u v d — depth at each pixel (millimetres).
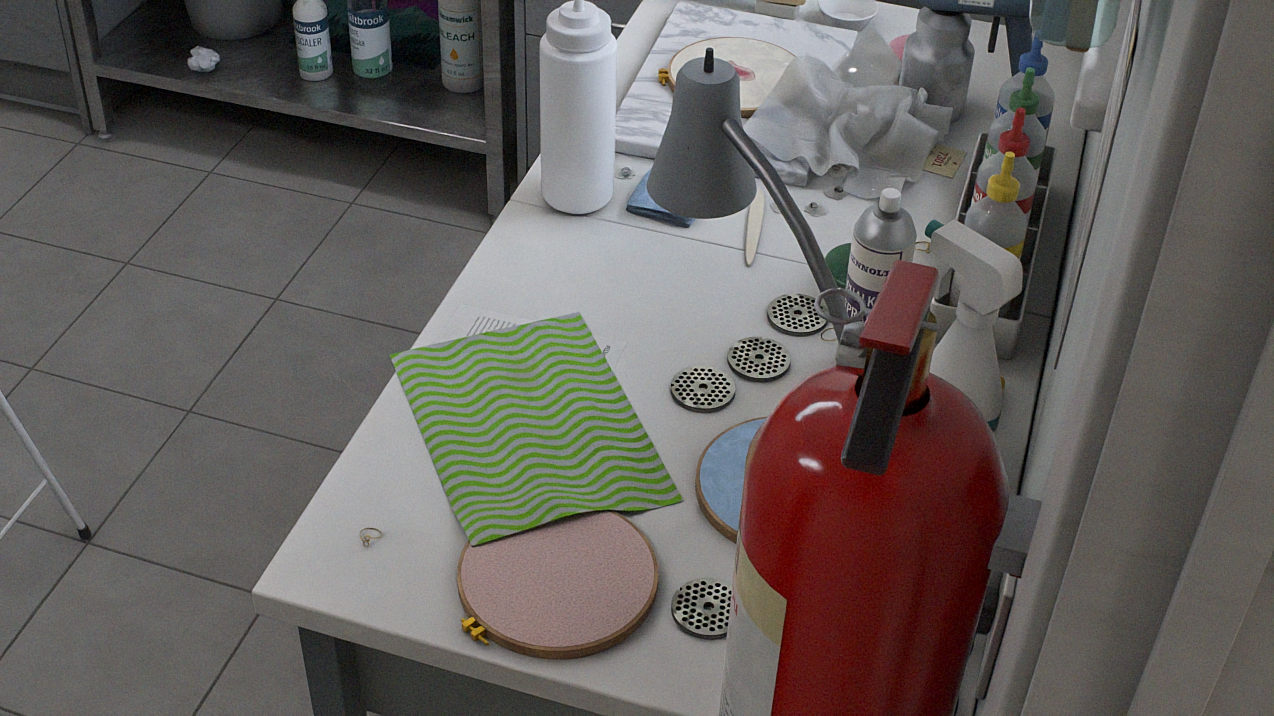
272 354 2905
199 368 2871
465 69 3181
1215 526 606
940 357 1370
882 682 885
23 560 2511
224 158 3380
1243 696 673
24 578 2482
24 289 3029
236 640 2406
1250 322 560
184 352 2903
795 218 1162
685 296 1655
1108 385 604
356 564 1366
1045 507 681
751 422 1497
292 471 2682
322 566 1363
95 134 3439
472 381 1545
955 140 1893
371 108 3169
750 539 882
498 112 3034
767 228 1748
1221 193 532
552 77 1649
